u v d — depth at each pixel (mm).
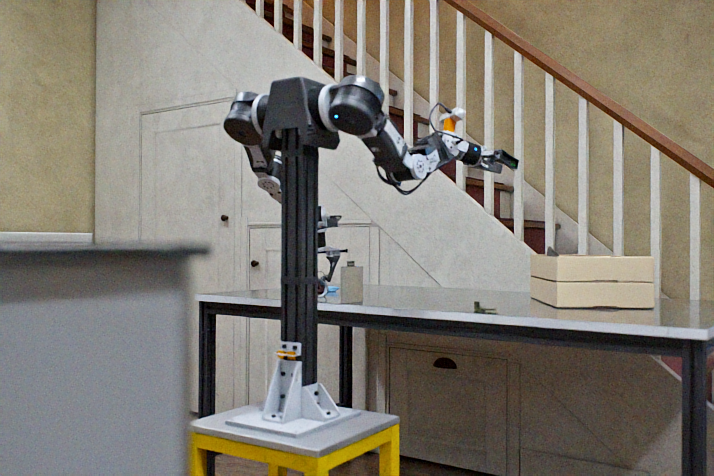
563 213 3436
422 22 3933
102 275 416
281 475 1754
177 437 461
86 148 3991
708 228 3081
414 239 2790
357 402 2952
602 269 1795
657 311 1729
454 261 2686
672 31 3174
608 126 3335
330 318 1941
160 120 3708
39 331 385
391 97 3997
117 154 3916
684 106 3142
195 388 3542
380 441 1527
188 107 3591
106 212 3970
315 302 1577
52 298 391
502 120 3648
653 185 2293
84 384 407
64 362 397
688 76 3134
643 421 2282
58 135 3849
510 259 2554
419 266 2780
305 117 1501
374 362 2894
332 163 3032
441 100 3858
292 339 1547
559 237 3446
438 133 1771
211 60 3477
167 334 455
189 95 3574
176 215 3629
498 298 2121
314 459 1333
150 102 3754
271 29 3246
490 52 2632
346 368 2833
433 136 1706
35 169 3739
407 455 2807
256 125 1593
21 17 3676
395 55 4035
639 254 3248
